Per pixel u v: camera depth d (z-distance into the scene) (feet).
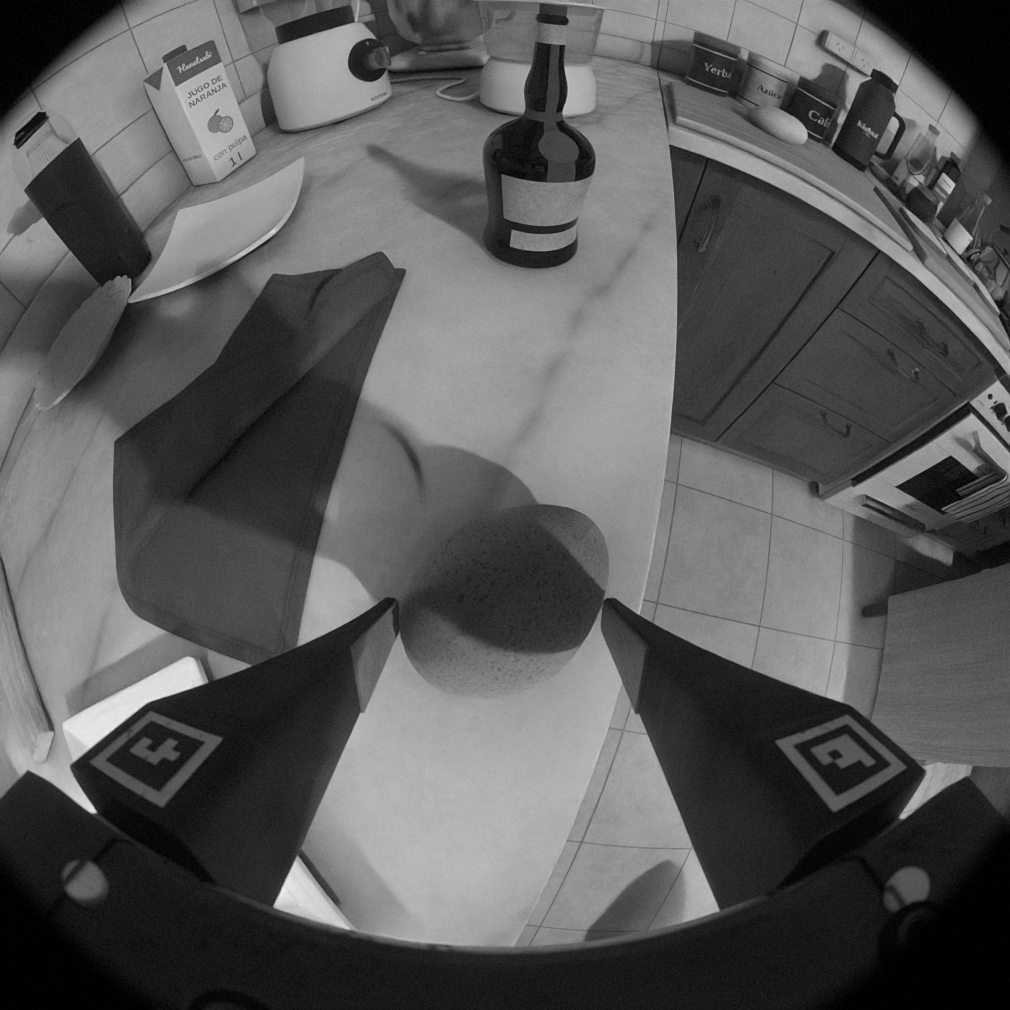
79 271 0.772
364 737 0.480
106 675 0.488
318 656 0.263
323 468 0.602
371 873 0.404
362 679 0.307
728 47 1.044
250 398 0.613
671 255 0.760
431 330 0.687
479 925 0.370
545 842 0.424
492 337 0.678
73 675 0.479
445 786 0.457
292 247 0.805
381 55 0.880
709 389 2.831
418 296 0.718
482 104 1.129
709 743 0.175
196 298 0.775
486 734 0.482
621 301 0.706
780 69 1.005
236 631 0.522
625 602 0.533
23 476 0.643
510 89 0.932
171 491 0.558
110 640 0.511
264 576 0.549
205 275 0.760
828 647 3.082
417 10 0.983
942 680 1.608
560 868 2.570
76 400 0.707
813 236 1.318
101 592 0.541
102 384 0.713
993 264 0.830
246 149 1.034
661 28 1.296
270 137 1.178
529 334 0.679
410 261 0.755
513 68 0.855
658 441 0.609
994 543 2.307
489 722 0.487
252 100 1.062
